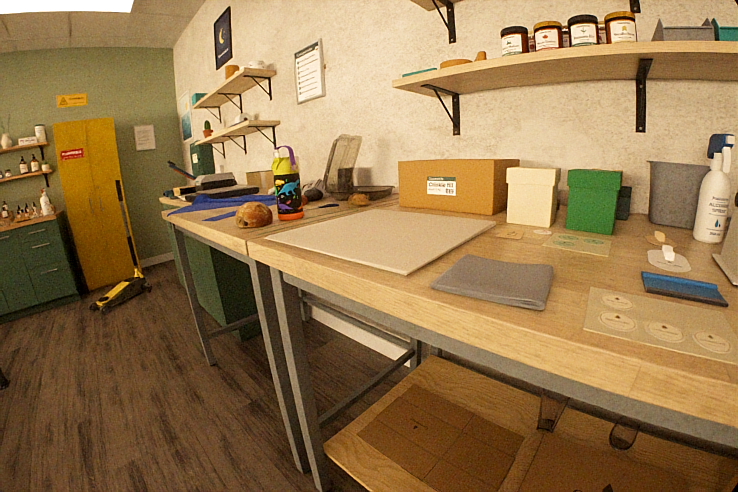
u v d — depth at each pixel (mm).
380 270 410
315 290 541
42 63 2134
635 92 610
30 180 2315
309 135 1627
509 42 641
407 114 1160
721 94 448
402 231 581
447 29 940
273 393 1352
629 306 250
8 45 1740
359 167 1421
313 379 1446
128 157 3058
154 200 3370
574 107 742
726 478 413
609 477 552
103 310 2140
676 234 467
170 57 3135
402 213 765
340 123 1436
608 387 197
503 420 862
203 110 2700
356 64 1270
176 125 3391
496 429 825
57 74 2283
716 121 477
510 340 257
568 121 766
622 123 660
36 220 2021
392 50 1122
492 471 686
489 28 840
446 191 796
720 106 459
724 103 449
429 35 994
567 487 565
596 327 229
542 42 592
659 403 167
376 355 1612
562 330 234
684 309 224
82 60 2434
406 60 1092
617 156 693
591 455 632
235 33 1962
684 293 246
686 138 546
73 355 1566
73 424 1032
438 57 998
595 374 204
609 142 699
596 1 596
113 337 1815
